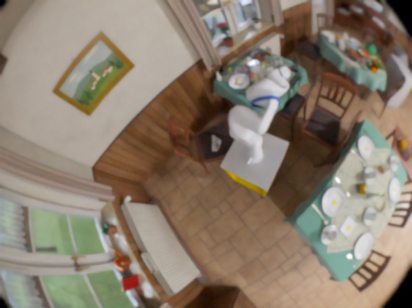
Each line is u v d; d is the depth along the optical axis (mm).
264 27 1452
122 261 1008
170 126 1380
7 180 487
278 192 1595
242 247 1530
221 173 1965
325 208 759
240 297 1099
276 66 1312
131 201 1821
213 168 2030
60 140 1109
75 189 1048
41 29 393
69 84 857
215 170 2010
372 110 1187
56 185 880
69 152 1259
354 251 509
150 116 1632
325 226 724
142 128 1680
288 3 1227
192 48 1306
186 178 2138
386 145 579
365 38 1310
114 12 687
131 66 1103
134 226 1376
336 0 1233
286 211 1479
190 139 2331
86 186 1208
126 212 1468
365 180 641
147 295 909
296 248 1262
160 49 1152
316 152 1530
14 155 556
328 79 940
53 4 314
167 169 2312
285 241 1354
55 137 1051
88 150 1412
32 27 317
